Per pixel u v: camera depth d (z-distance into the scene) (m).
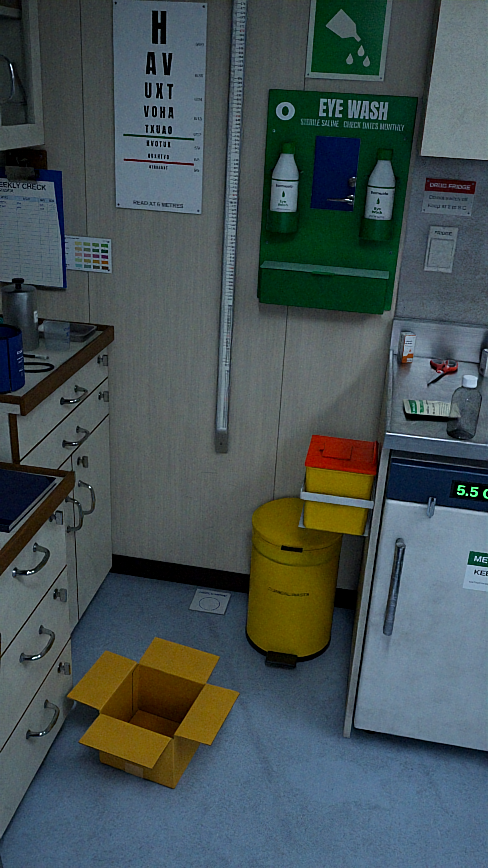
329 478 1.815
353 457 1.845
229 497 2.521
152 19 2.004
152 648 2.106
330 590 2.294
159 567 2.672
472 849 1.792
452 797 1.922
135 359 2.392
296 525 2.226
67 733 2.047
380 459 1.750
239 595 2.637
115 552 2.691
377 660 1.914
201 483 2.520
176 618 2.507
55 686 1.881
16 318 2.031
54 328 2.263
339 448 1.876
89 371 2.174
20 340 1.786
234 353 2.324
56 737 2.032
